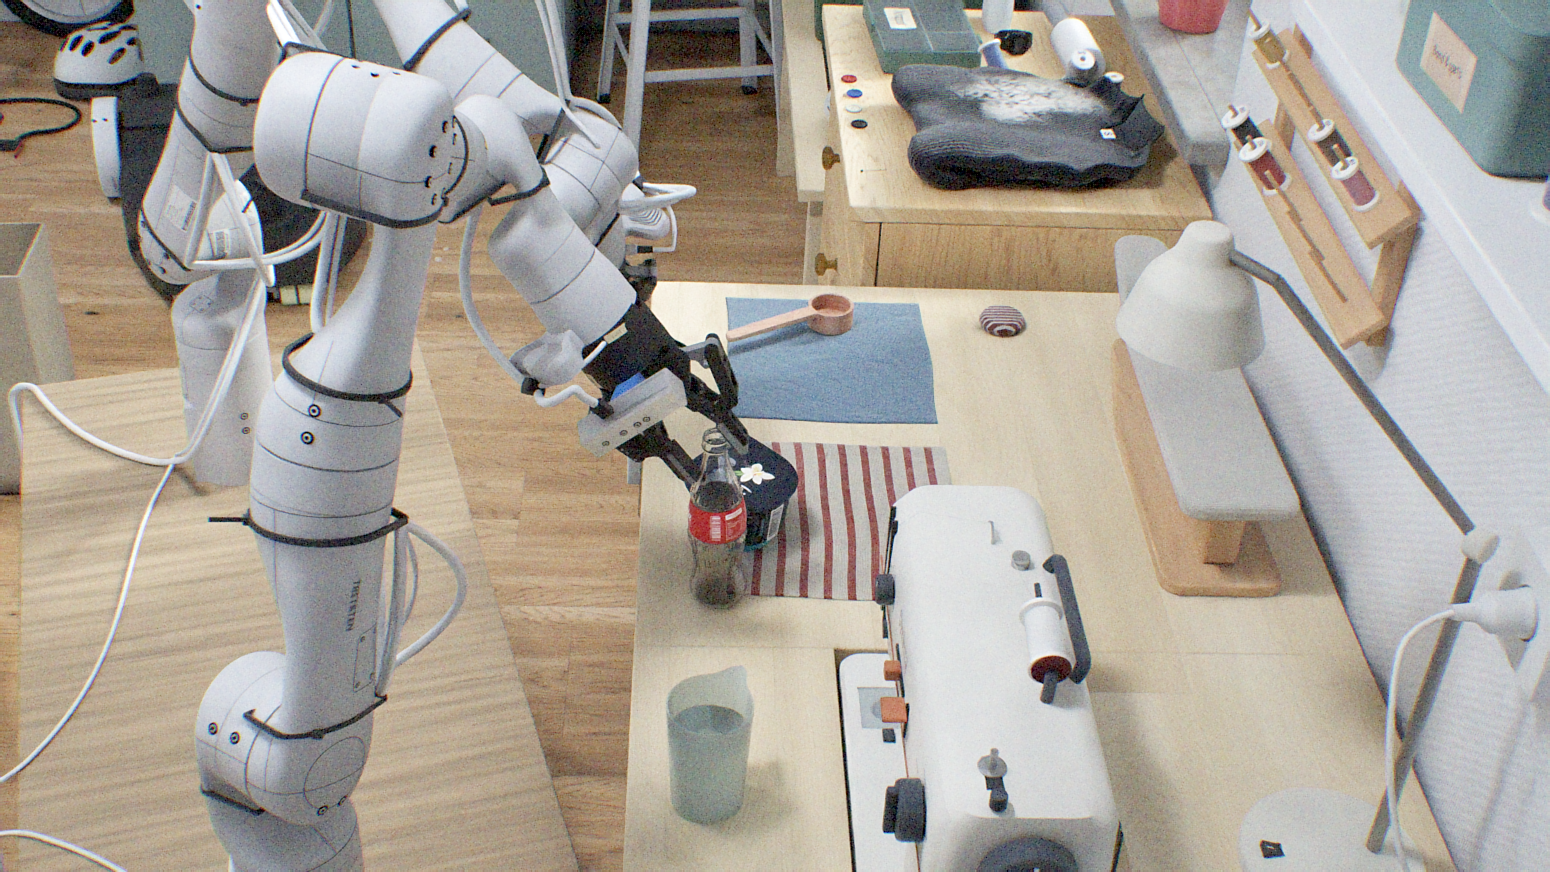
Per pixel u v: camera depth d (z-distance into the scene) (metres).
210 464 1.932
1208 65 2.269
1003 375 1.962
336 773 1.221
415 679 1.715
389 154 1.048
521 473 3.021
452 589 1.824
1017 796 1.171
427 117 1.057
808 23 3.350
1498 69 1.022
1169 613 1.650
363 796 1.591
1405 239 1.558
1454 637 1.292
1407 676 1.554
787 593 1.646
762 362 1.958
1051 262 2.138
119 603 1.775
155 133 3.596
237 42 1.532
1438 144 1.077
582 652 2.671
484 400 3.190
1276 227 1.926
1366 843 1.401
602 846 2.368
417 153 1.055
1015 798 1.170
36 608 1.770
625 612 2.748
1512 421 1.366
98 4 4.413
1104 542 1.731
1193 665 1.594
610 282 1.445
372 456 1.134
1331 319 1.625
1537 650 1.243
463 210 1.384
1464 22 1.063
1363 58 1.178
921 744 1.239
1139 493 1.774
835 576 1.670
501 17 3.899
